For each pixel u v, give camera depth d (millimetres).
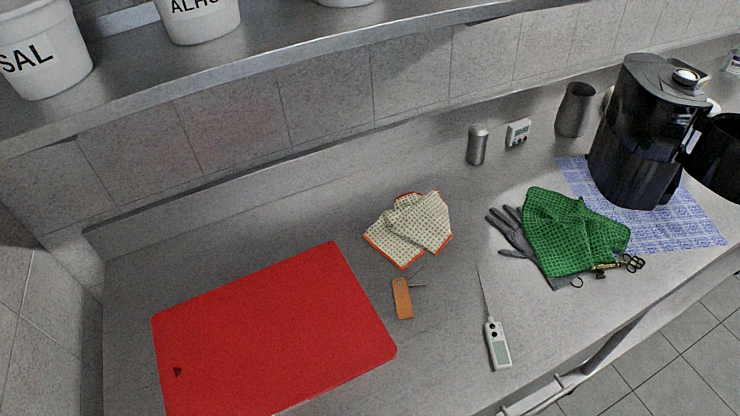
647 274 740
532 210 864
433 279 771
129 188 770
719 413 1293
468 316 712
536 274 763
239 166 858
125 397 624
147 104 438
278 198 941
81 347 769
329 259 799
